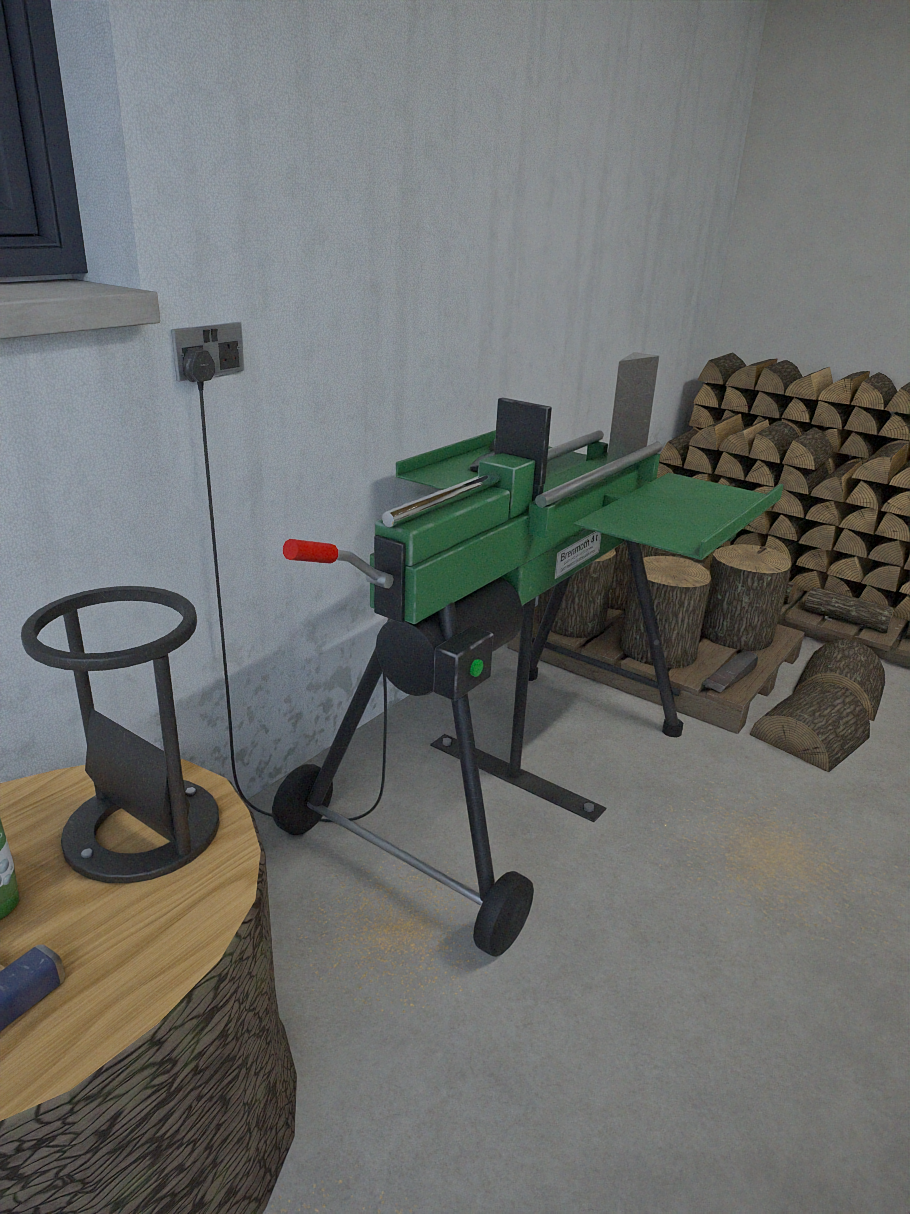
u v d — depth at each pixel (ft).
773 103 9.871
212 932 3.251
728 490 6.248
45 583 4.473
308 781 5.813
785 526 9.437
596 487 5.977
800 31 9.486
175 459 4.908
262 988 3.574
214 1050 3.221
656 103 8.207
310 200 5.158
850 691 7.370
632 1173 3.978
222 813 3.867
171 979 3.053
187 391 4.841
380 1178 3.914
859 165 9.573
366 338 5.898
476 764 4.967
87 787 3.995
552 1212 3.811
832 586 9.348
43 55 4.158
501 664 8.241
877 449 9.806
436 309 6.421
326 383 5.712
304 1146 4.031
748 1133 4.171
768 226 10.329
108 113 4.137
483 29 5.954
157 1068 2.933
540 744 7.063
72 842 3.605
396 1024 4.639
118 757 3.583
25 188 4.359
